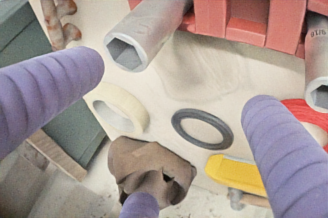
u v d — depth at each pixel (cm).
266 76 17.8
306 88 8.1
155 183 37.6
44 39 36.7
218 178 30.3
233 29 13.5
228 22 14.1
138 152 38.6
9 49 30.3
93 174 63.7
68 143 51.1
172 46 20.4
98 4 19.7
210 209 53.5
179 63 21.8
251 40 13.5
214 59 19.3
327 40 8.3
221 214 51.8
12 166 69.7
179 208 54.7
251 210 53.5
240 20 13.9
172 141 37.3
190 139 32.2
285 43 12.2
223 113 24.9
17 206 59.1
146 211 8.6
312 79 7.7
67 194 61.1
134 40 10.1
